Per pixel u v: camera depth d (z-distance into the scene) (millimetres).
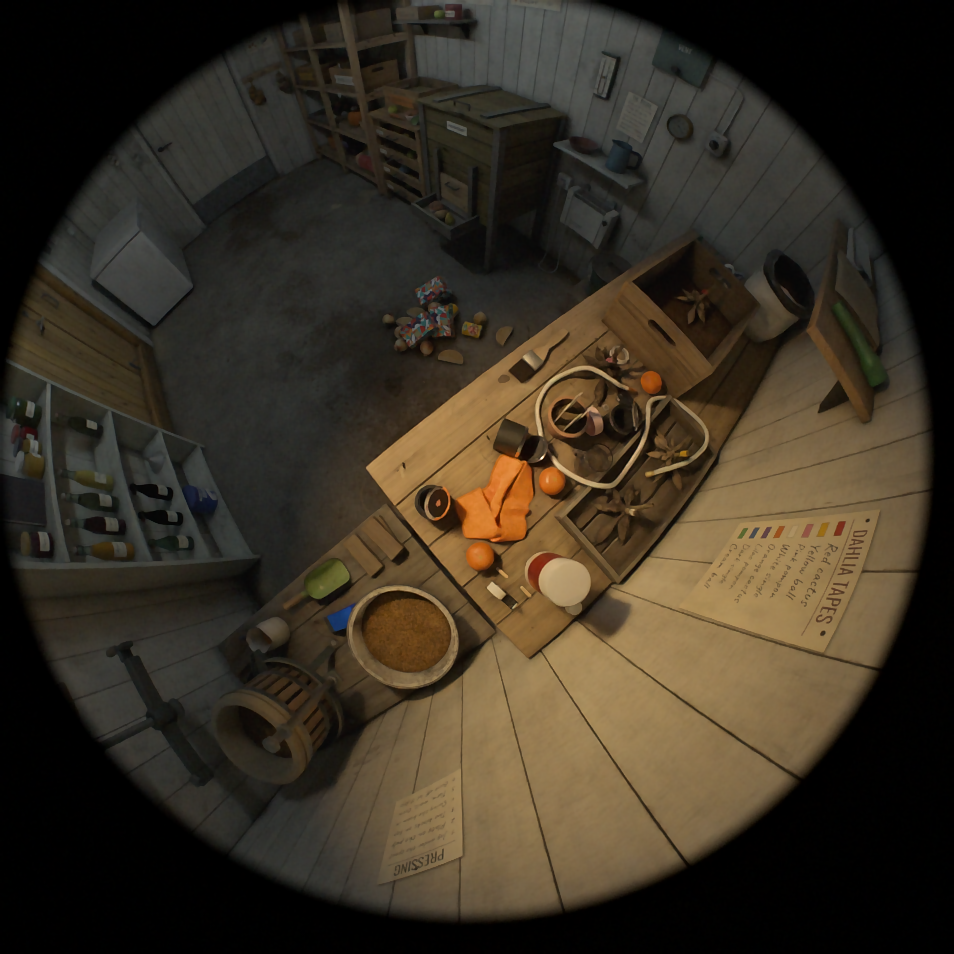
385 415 1712
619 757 265
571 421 743
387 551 1022
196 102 1070
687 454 683
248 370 1786
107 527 703
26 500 386
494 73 1005
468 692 741
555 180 1432
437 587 1053
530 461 763
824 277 350
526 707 516
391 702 952
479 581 730
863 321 294
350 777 578
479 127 1011
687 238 1005
